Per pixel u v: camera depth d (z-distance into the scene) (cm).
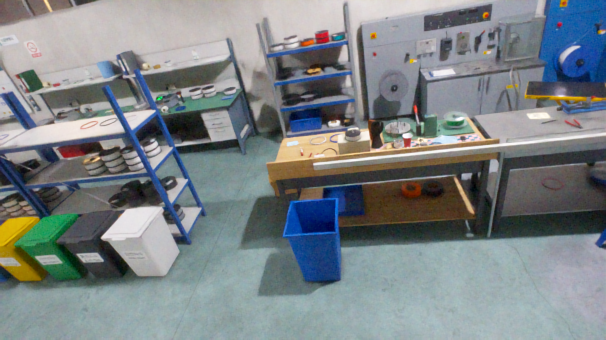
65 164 346.4
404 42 438.3
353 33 452.5
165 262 314.7
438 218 283.7
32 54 518.6
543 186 292.7
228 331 251.3
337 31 453.1
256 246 324.9
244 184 427.5
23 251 324.3
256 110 534.4
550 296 227.3
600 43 414.6
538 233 274.4
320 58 476.4
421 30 427.8
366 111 515.6
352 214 306.3
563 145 225.3
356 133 255.0
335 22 446.9
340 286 266.9
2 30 501.5
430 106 439.6
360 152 259.3
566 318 213.1
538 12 415.3
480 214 274.6
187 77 511.7
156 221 304.2
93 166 304.1
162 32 478.5
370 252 291.2
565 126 253.4
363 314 242.4
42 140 295.8
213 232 356.0
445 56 443.0
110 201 331.8
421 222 310.5
